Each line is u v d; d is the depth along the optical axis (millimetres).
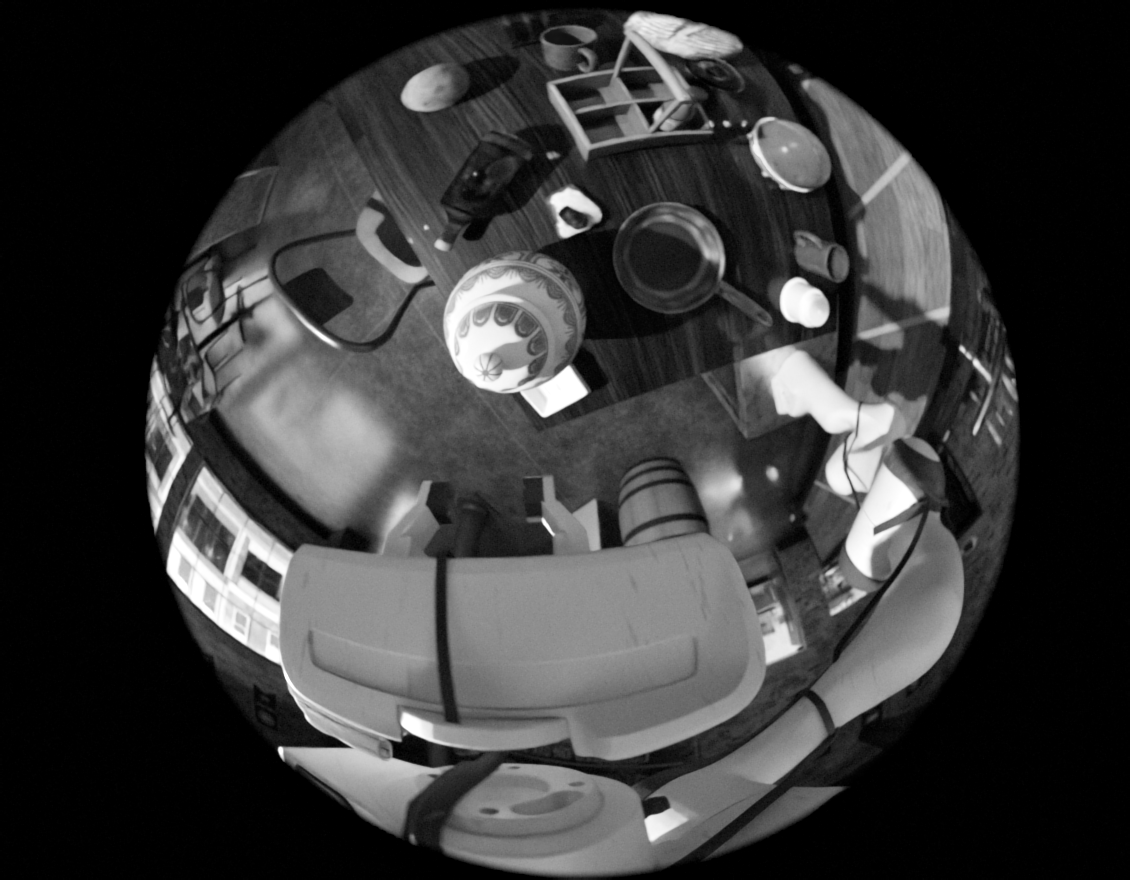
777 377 622
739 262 386
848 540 227
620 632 70
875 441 328
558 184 301
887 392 965
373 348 483
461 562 84
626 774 1900
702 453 2073
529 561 87
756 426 761
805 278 381
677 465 2015
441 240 311
